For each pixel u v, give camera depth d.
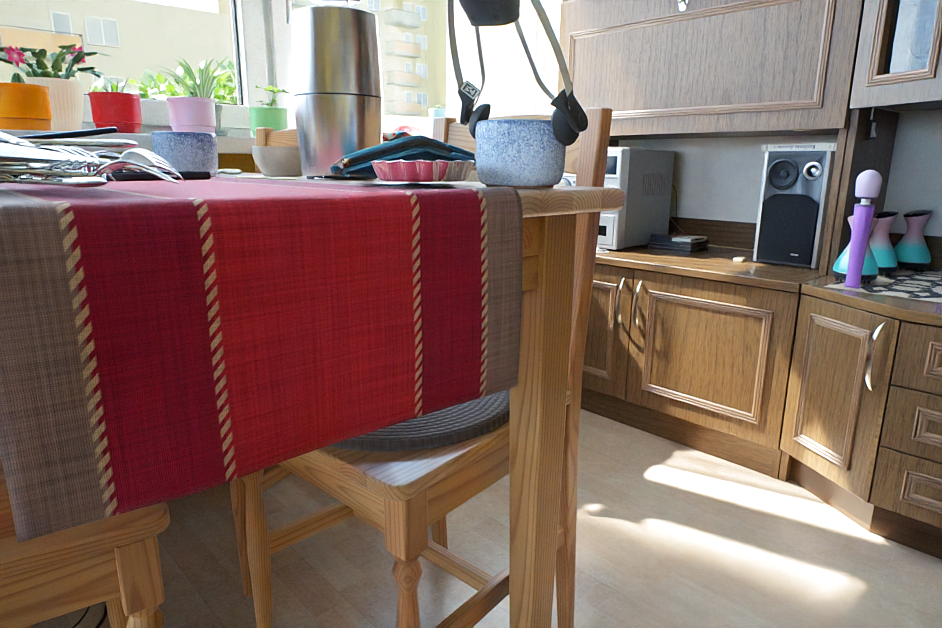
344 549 1.270
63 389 0.341
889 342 1.212
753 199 1.962
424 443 0.707
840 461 1.340
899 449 1.224
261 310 0.410
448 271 0.513
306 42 0.840
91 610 1.094
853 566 1.225
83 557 0.553
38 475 0.344
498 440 0.754
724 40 1.608
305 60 0.846
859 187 1.314
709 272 1.577
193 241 0.372
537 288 0.666
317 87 0.846
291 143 1.376
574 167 0.879
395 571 0.675
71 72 1.455
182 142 0.956
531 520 0.736
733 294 1.549
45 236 0.323
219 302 0.390
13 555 0.516
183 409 0.387
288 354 0.430
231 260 0.391
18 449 0.335
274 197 0.412
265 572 0.934
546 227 0.646
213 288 0.386
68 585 0.550
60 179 0.433
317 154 0.873
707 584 1.171
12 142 0.469
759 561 1.239
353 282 0.454
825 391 1.374
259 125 1.540
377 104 0.889
